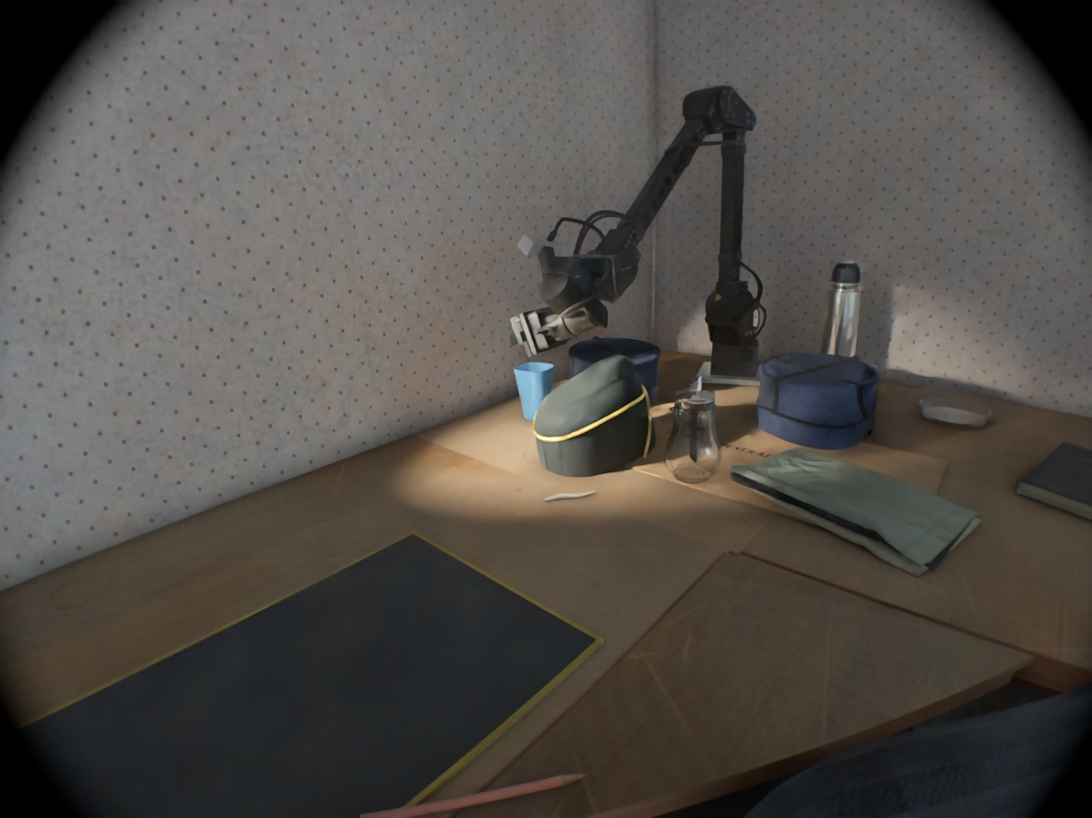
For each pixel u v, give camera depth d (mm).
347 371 859
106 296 590
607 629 479
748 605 497
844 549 569
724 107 905
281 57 670
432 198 904
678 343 1473
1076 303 854
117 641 474
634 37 1194
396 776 345
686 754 357
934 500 620
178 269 645
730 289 1089
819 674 412
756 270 1266
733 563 560
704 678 420
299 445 825
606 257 816
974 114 871
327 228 782
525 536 630
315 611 512
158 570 589
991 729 202
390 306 892
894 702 378
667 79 1253
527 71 989
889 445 815
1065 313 872
